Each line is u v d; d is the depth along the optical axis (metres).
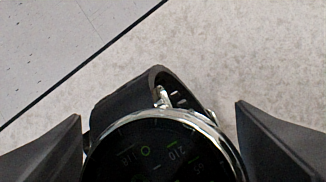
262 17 0.201
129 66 0.212
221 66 0.202
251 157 0.140
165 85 0.187
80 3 1.206
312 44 0.195
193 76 0.205
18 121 0.221
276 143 0.114
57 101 0.218
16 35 1.238
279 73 0.196
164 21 0.211
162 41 0.210
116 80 0.213
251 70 0.199
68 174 0.137
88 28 1.192
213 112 0.199
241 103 0.156
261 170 0.130
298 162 0.101
